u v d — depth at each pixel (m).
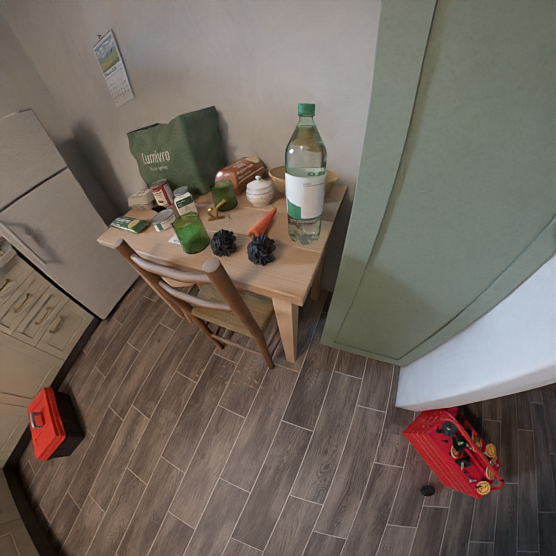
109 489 0.544
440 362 0.626
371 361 1.032
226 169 0.605
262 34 0.324
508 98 0.116
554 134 0.109
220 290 0.368
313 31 0.295
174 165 0.593
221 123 0.635
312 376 1.003
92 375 0.951
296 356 1.053
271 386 0.976
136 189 1.129
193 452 0.752
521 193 0.197
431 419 0.670
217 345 1.040
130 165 0.946
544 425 0.582
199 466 0.710
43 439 0.484
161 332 1.173
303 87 0.457
